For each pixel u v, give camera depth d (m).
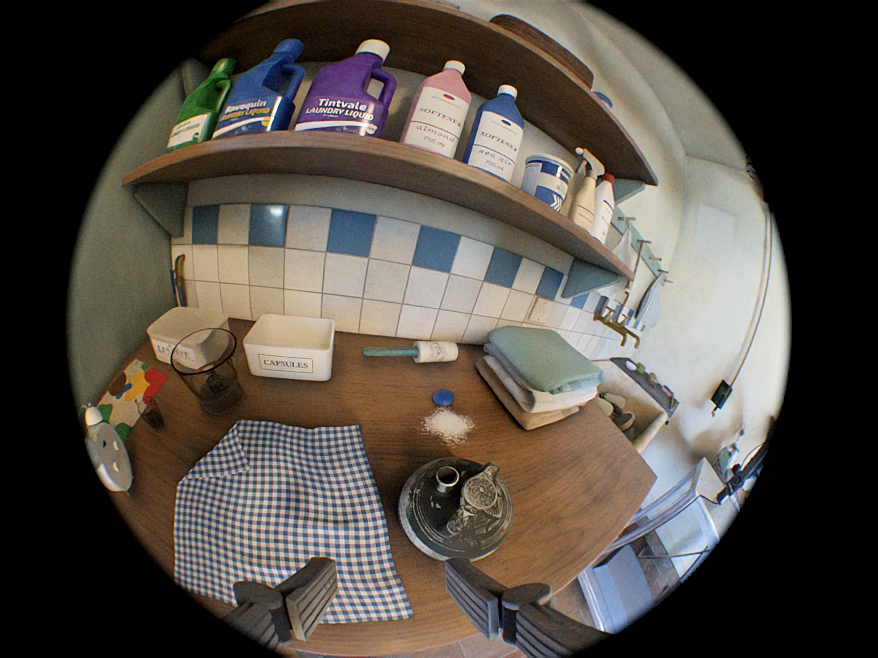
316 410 0.304
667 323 0.886
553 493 0.244
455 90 0.204
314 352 0.329
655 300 0.766
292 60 0.108
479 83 0.258
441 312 0.578
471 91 0.298
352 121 0.207
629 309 0.852
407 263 0.491
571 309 0.706
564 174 0.297
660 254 0.746
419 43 0.150
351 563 0.120
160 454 0.093
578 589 0.302
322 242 0.417
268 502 0.149
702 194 0.405
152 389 0.153
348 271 0.465
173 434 0.134
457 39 0.129
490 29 0.087
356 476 0.229
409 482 0.195
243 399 0.260
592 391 0.426
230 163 0.178
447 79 0.191
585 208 0.366
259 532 0.109
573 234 0.302
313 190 0.362
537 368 0.376
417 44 0.153
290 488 0.179
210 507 0.096
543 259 0.582
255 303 0.432
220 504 0.109
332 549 0.130
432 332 0.605
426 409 0.378
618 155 0.287
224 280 0.377
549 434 0.373
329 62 0.189
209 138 0.136
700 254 0.573
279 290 0.438
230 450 0.175
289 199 0.355
